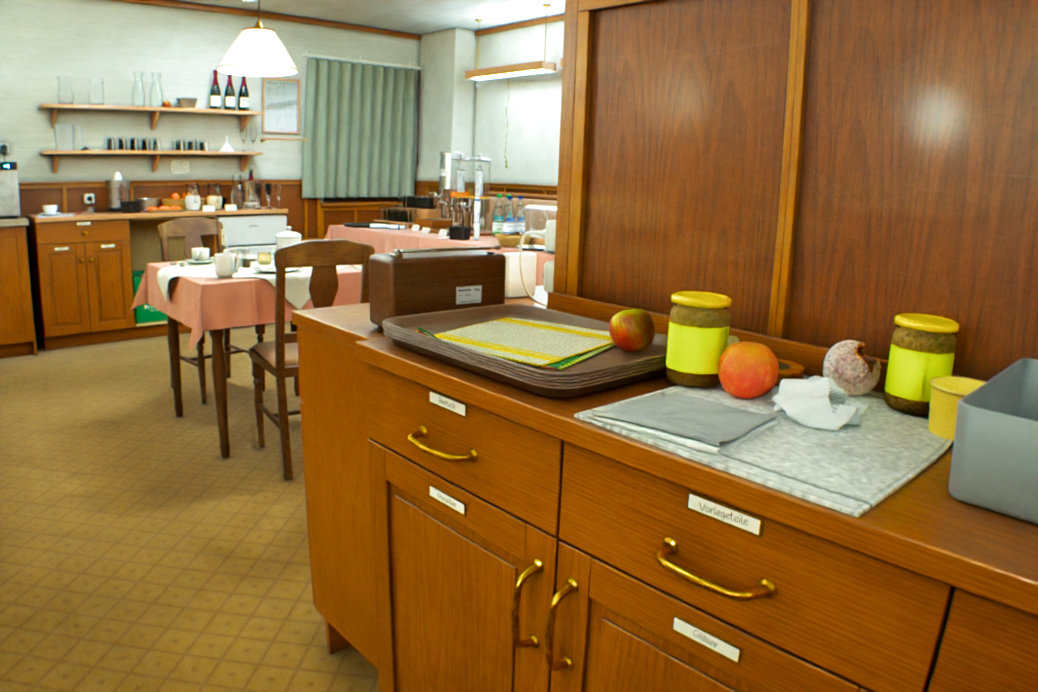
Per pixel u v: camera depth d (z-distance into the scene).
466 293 1.482
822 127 1.102
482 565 1.107
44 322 4.446
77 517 2.329
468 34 6.312
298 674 1.659
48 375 3.968
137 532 2.271
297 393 3.828
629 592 0.881
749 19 1.165
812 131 1.115
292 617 1.890
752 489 0.713
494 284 1.519
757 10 1.151
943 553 0.575
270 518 2.452
